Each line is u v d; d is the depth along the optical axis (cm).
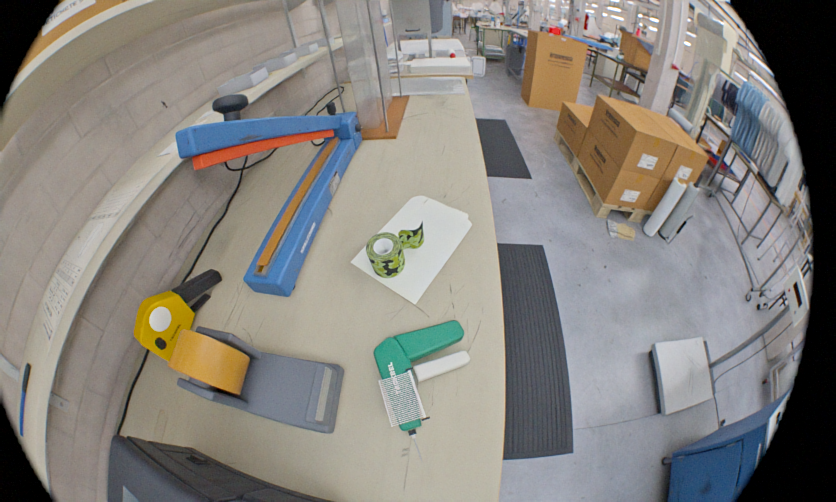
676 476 41.9
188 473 15.7
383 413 29.4
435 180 56.2
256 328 38.5
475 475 23.2
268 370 31.1
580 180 182.9
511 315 125.3
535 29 625.9
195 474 16.4
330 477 24.6
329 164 56.2
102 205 26.8
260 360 32.0
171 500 10.6
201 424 28.6
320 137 52.5
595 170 155.6
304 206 47.8
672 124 112.4
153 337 30.3
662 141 97.8
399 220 48.3
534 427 90.2
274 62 56.6
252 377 30.5
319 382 26.0
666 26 126.0
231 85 47.3
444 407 29.0
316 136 50.7
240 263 47.9
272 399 28.6
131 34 20.8
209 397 22.0
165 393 31.4
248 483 20.3
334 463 25.7
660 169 111.9
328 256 46.2
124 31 17.2
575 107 186.1
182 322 36.2
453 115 77.6
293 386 29.6
